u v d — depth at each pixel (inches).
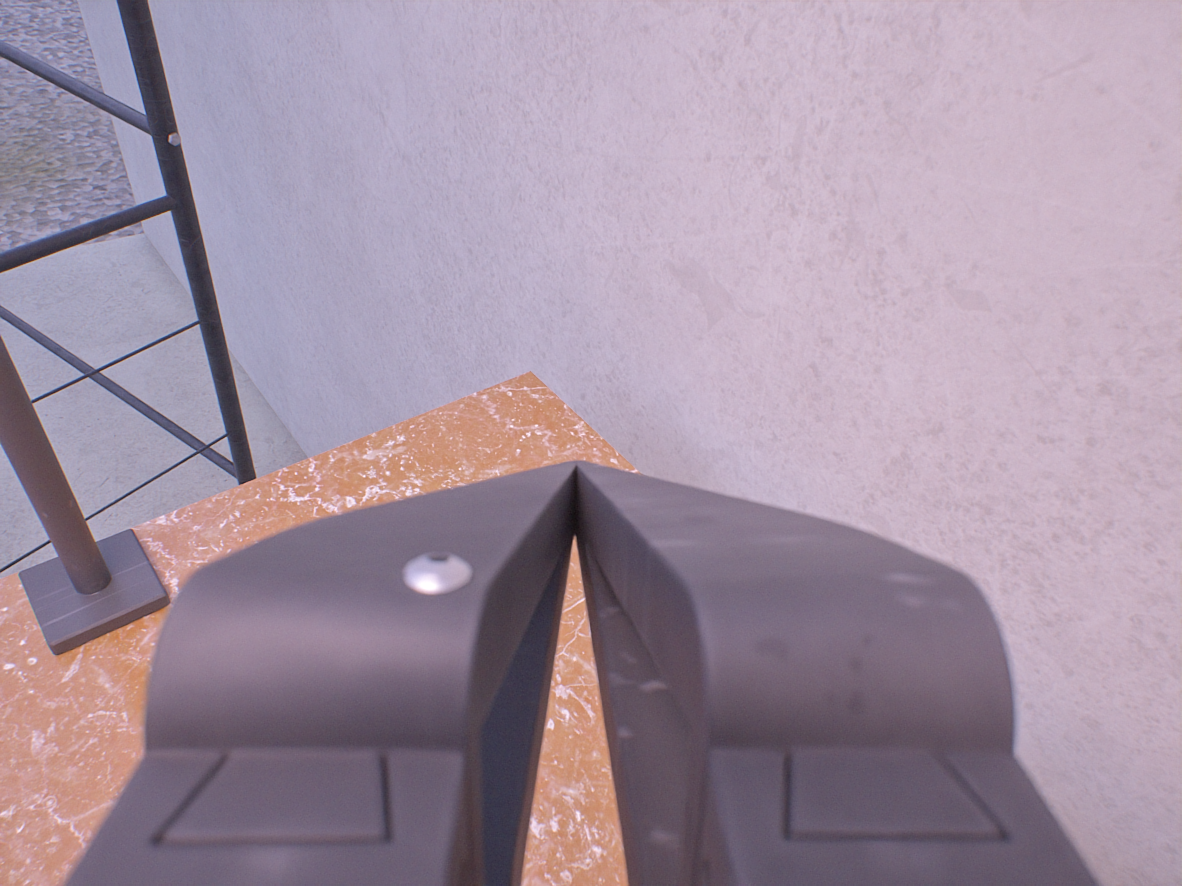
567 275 28.25
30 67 40.25
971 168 16.12
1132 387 15.26
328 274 47.02
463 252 33.50
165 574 19.41
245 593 2.02
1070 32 14.04
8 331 72.39
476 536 2.65
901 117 16.86
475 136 29.67
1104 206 14.55
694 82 20.79
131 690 17.29
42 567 18.60
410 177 34.79
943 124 16.24
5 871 14.67
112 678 17.43
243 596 2.01
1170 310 14.34
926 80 16.20
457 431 24.22
